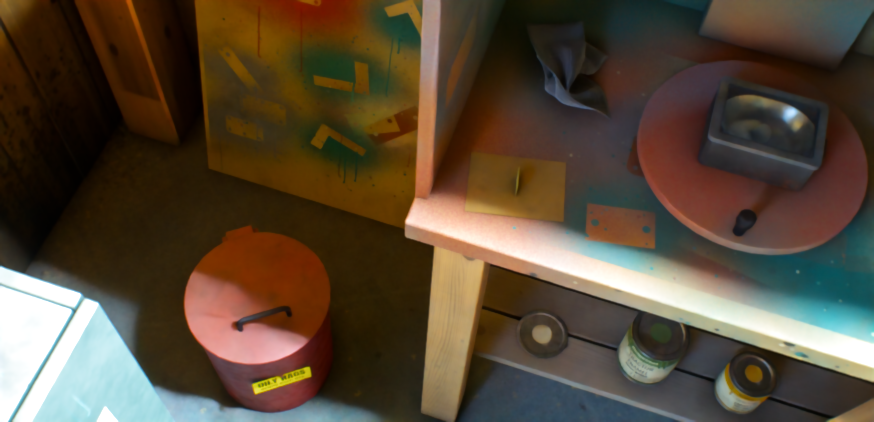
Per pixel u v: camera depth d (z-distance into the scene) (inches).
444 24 36.87
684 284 45.24
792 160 44.59
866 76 52.47
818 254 46.40
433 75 38.43
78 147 83.41
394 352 78.77
